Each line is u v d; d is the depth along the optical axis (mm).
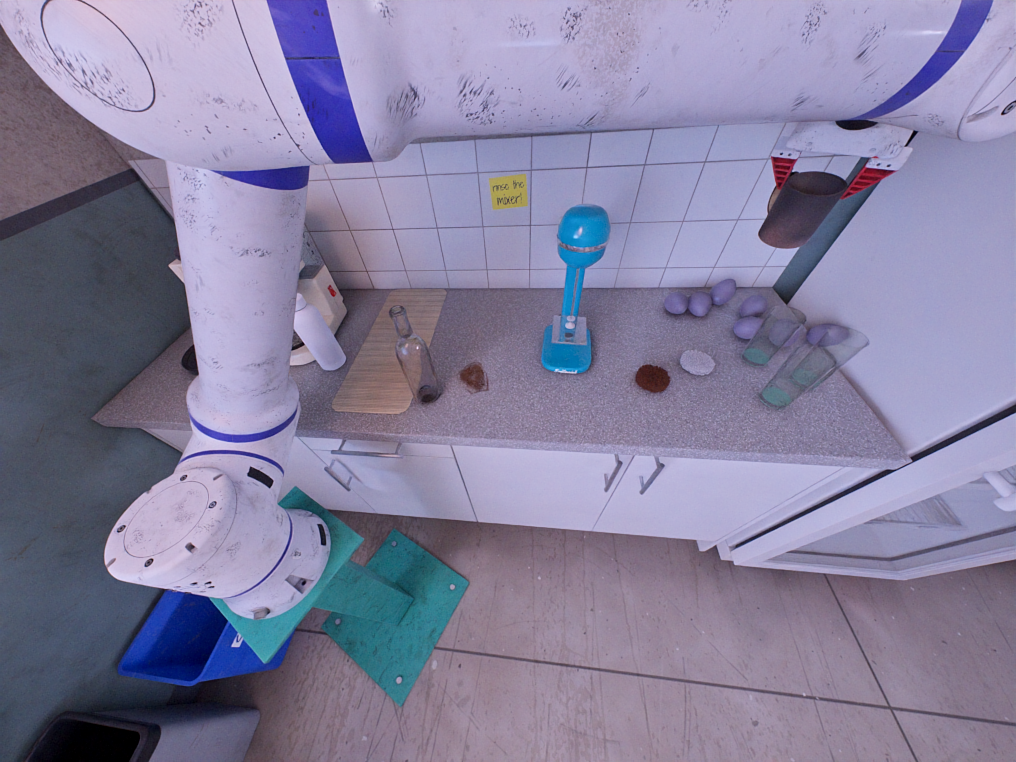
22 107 727
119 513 922
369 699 1114
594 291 1048
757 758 969
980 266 562
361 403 805
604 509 1082
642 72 194
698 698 1060
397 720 1075
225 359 434
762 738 994
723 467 787
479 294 1083
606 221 574
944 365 607
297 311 753
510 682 1116
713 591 1244
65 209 799
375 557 1396
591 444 690
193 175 288
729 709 1039
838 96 229
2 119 701
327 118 177
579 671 1122
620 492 962
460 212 919
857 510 759
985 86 219
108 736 878
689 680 1089
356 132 187
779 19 189
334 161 212
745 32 189
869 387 740
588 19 174
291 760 1033
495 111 201
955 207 598
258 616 570
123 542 435
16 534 737
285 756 1040
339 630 1237
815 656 1105
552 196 863
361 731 1065
